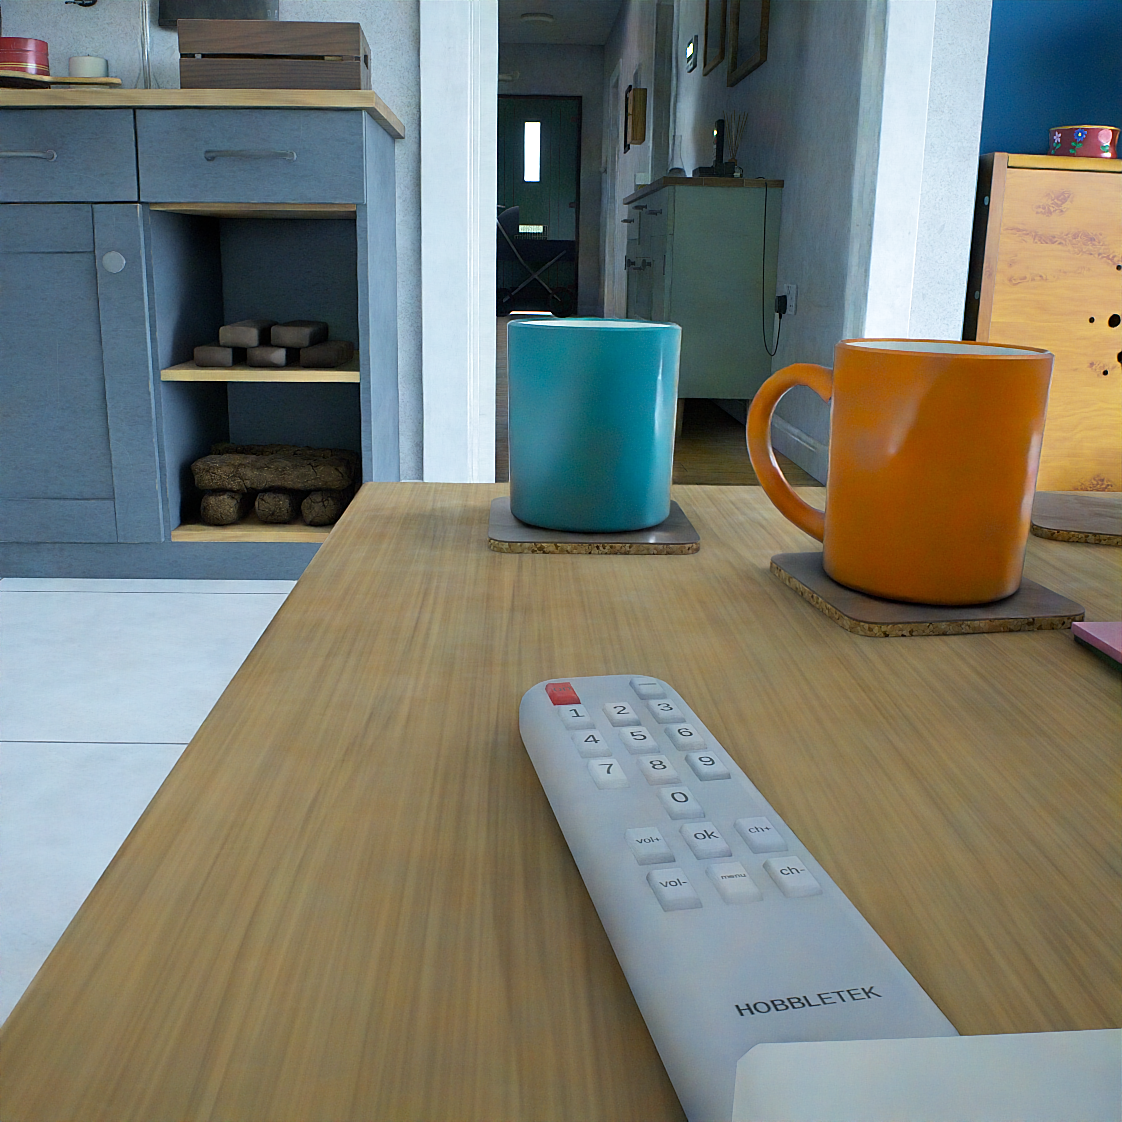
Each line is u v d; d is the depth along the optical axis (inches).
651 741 10.64
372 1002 7.96
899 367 15.89
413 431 91.21
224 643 63.89
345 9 82.43
